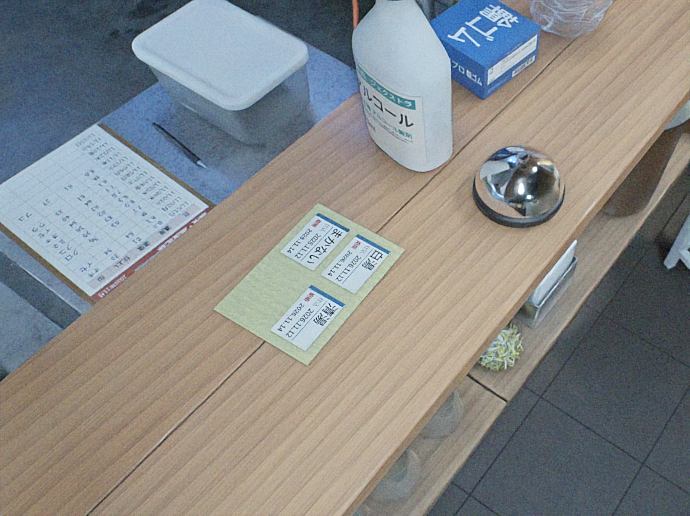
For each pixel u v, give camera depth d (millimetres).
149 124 1191
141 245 1059
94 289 1013
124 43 2357
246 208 625
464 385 920
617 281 1995
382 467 516
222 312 567
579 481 1682
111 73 2280
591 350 1872
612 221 1083
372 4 2560
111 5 2453
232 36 1148
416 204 641
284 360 550
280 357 551
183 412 522
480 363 933
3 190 1093
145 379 533
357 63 586
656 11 817
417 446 872
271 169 650
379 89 582
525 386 1802
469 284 600
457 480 1661
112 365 537
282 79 1114
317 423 525
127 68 2297
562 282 946
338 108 698
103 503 484
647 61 769
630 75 755
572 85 740
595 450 1726
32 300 1828
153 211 1093
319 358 553
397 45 538
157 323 559
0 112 2158
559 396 1795
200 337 555
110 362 538
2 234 1055
